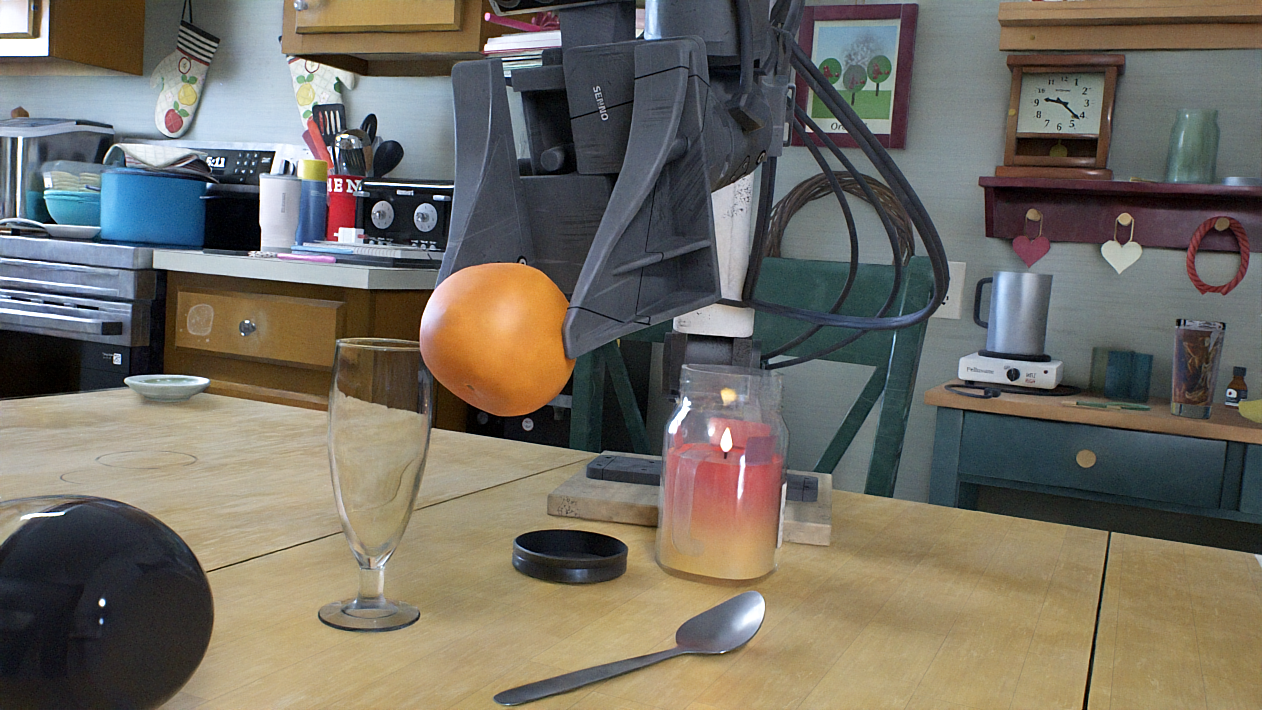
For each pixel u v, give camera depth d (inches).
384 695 20.89
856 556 33.62
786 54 25.12
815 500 37.63
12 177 114.82
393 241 97.75
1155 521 85.09
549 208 18.85
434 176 110.16
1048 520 88.23
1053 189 83.33
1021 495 88.97
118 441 42.86
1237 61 81.49
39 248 94.06
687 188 17.23
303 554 29.64
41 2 114.41
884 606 28.77
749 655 24.44
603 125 17.83
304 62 115.28
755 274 35.09
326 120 114.14
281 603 25.62
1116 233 84.58
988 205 86.14
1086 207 85.35
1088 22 84.01
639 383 96.76
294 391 87.72
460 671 22.33
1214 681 24.94
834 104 25.48
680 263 17.71
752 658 24.27
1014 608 29.43
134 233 107.18
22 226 115.65
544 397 15.89
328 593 26.58
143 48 125.10
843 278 58.17
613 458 40.74
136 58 124.24
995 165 88.66
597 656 23.71
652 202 17.02
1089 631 27.92
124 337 90.50
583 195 18.44
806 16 93.26
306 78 115.13
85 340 92.71
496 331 15.07
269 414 51.66
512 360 15.19
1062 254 86.93
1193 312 83.39
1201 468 69.93
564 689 21.58
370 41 98.04
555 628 25.28
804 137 32.72
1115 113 84.95
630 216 16.17
